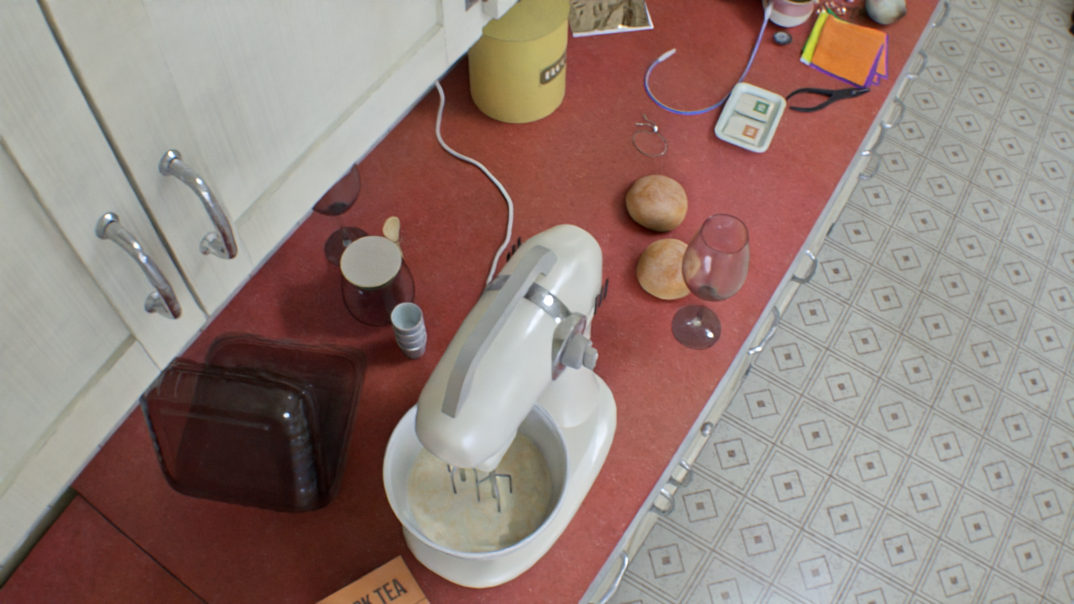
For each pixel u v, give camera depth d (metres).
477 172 1.412
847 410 2.207
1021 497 2.086
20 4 0.416
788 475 2.124
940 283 2.394
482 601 1.089
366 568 1.107
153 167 0.575
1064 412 2.200
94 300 0.596
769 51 1.555
